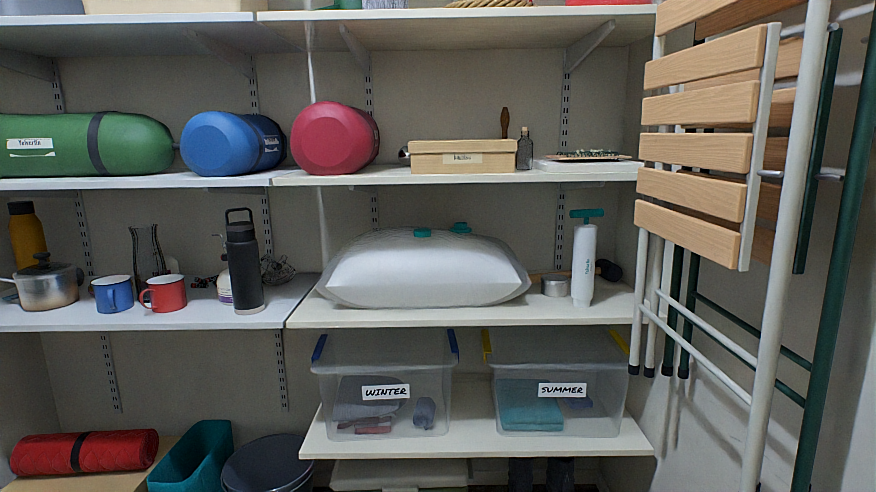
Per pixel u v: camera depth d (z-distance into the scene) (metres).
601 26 1.063
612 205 1.474
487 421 1.328
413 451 1.208
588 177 1.044
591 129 1.421
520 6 1.042
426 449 1.215
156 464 1.452
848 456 0.648
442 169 1.076
